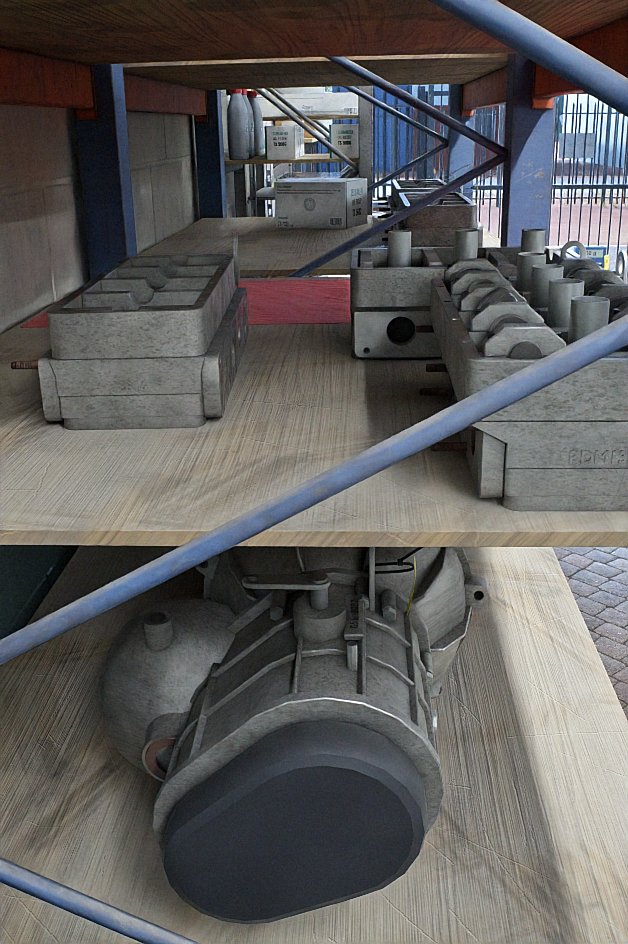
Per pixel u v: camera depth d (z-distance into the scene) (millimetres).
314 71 1901
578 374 601
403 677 801
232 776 720
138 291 970
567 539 608
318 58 1605
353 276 1003
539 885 855
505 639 1272
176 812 748
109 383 817
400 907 836
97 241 1653
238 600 960
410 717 766
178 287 968
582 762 1021
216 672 883
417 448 532
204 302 825
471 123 2659
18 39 1086
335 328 1224
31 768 1032
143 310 796
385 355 1042
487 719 1101
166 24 990
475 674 1193
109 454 769
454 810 955
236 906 757
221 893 752
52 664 1236
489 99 2069
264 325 1253
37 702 1153
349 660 773
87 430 832
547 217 1596
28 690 1178
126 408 825
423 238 1776
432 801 761
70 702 1152
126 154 1650
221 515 643
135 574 576
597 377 601
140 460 754
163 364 811
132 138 2044
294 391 939
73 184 1630
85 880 873
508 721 1097
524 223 1602
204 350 816
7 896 855
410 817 708
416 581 937
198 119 2688
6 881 671
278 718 734
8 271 1330
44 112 1474
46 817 956
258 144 3348
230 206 3551
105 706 934
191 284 967
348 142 2895
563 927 808
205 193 2772
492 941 797
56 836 930
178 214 2556
